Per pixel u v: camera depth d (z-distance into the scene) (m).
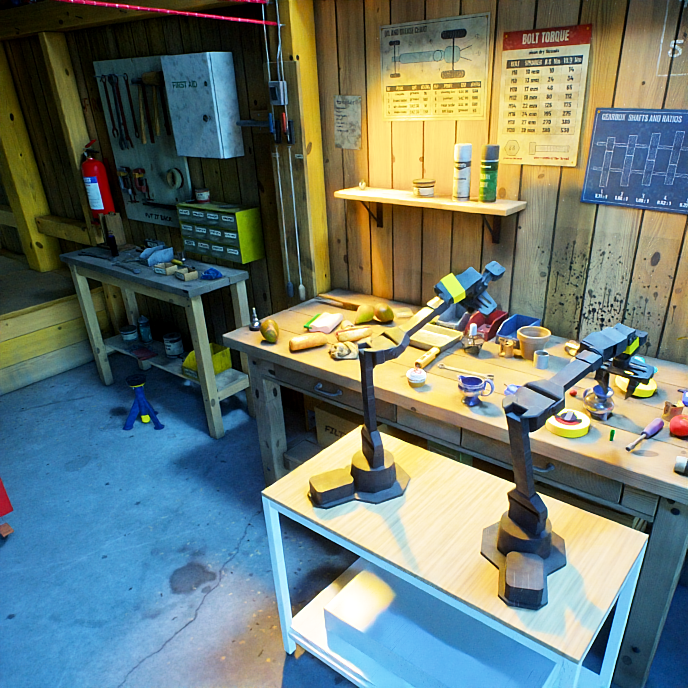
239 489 2.933
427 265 2.582
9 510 2.617
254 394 2.574
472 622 1.867
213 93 2.780
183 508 2.817
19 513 2.829
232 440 3.338
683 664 1.988
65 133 3.749
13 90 4.155
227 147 2.921
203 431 3.436
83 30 3.436
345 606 1.943
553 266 2.230
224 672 2.025
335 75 2.493
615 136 1.920
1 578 2.455
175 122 3.019
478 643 1.798
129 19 3.053
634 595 1.749
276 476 2.733
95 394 3.902
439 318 2.418
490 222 2.317
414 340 2.258
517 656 1.753
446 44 2.145
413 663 1.745
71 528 2.719
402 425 2.062
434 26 2.147
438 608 1.921
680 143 1.816
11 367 3.943
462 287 1.556
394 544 1.522
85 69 3.573
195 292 2.917
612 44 1.829
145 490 2.954
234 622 2.211
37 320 3.989
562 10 1.877
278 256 3.160
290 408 3.636
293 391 3.550
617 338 1.344
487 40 2.052
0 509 2.585
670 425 1.657
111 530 2.696
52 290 4.215
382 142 2.480
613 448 1.625
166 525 2.713
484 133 2.191
